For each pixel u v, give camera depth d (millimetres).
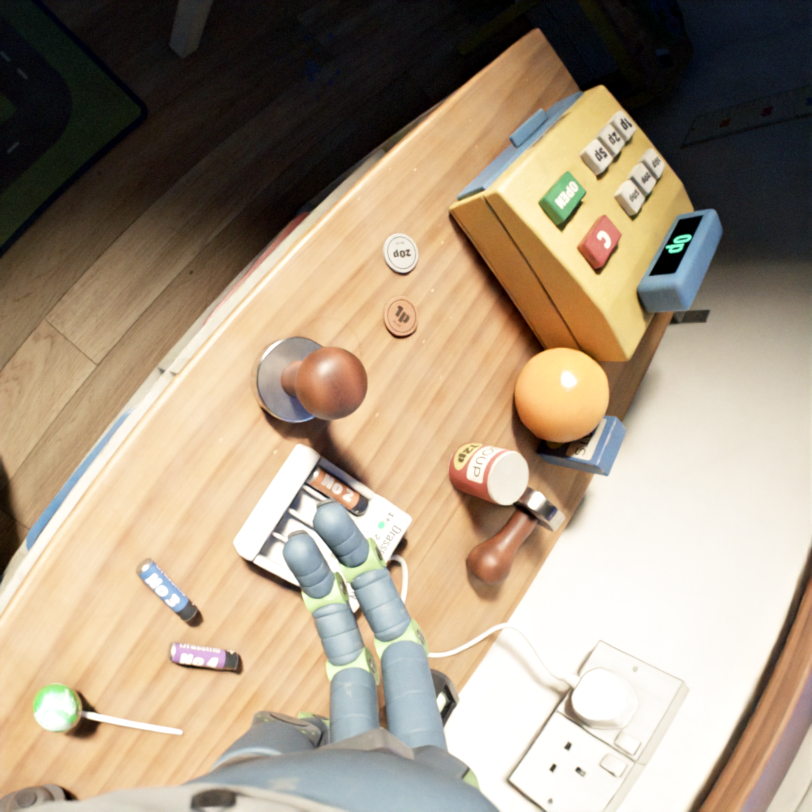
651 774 292
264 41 995
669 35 1011
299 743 97
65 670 256
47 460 848
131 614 281
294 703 347
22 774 234
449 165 386
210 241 994
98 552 269
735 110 839
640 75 1036
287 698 344
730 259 602
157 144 906
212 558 309
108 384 907
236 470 315
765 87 821
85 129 817
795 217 552
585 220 359
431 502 401
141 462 282
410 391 382
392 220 362
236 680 321
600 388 380
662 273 360
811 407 393
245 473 318
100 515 269
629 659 347
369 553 176
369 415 365
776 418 417
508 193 333
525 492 406
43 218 803
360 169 715
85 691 263
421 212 375
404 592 389
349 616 171
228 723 318
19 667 239
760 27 990
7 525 805
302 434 338
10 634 237
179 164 937
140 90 868
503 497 370
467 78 1317
